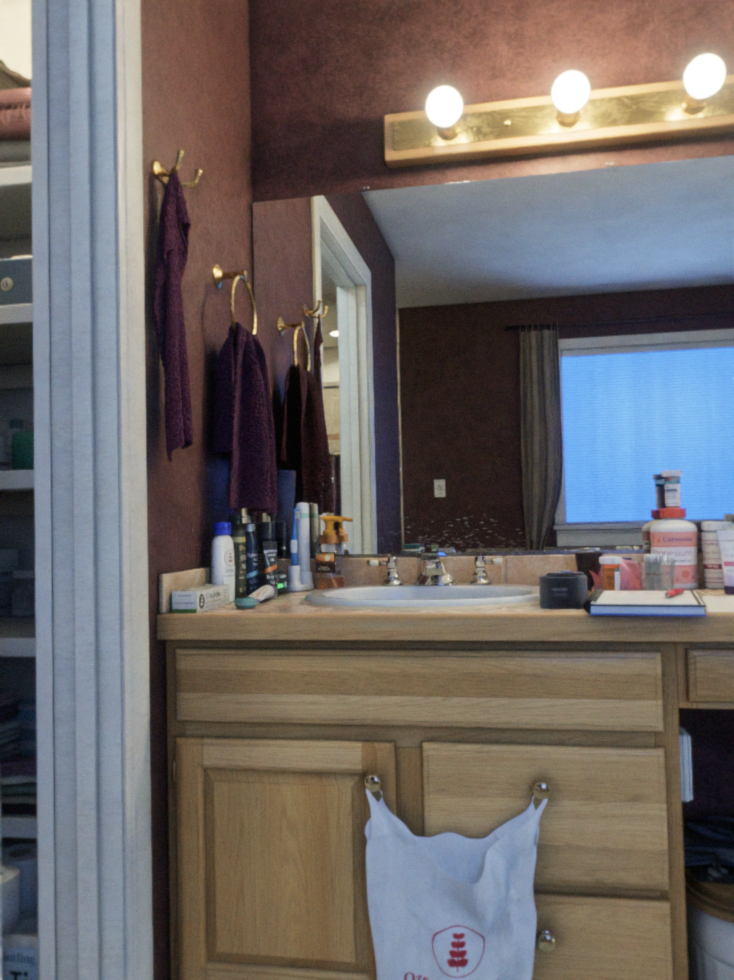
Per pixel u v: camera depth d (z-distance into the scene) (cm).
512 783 141.8
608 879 138.4
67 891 139.4
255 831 150.2
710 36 195.1
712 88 177.3
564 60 201.4
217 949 150.8
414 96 208.1
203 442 178.5
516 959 136.9
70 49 143.0
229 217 198.9
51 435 142.6
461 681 144.0
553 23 202.1
